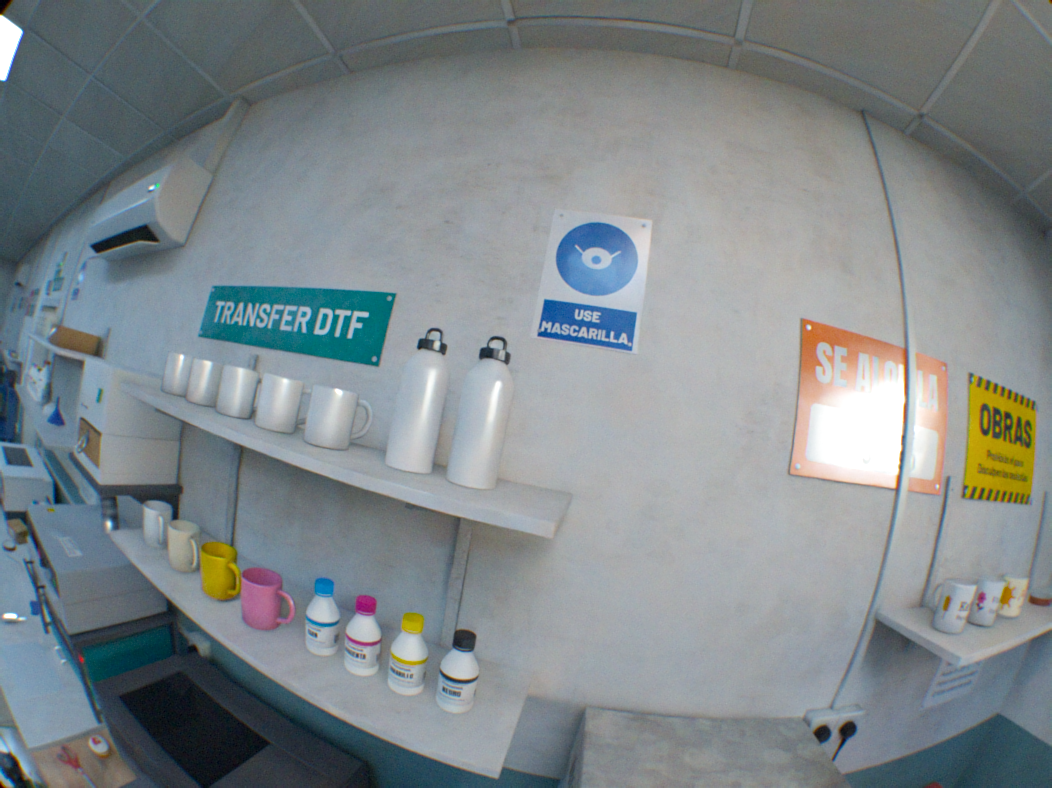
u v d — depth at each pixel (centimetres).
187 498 87.0
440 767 66.9
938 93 43.9
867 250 65.6
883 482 59.6
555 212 77.5
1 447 81.3
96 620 50.6
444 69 89.8
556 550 69.9
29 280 198.2
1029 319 51.5
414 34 82.2
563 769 63.0
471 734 44.6
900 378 61.1
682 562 65.9
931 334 60.5
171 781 27.9
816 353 65.4
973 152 51.2
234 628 50.5
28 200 116.5
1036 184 36.8
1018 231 53.3
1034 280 50.9
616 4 65.8
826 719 50.9
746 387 67.7
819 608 59.4
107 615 55.0
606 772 41.7
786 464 64.7
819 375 64.8
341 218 87.3
